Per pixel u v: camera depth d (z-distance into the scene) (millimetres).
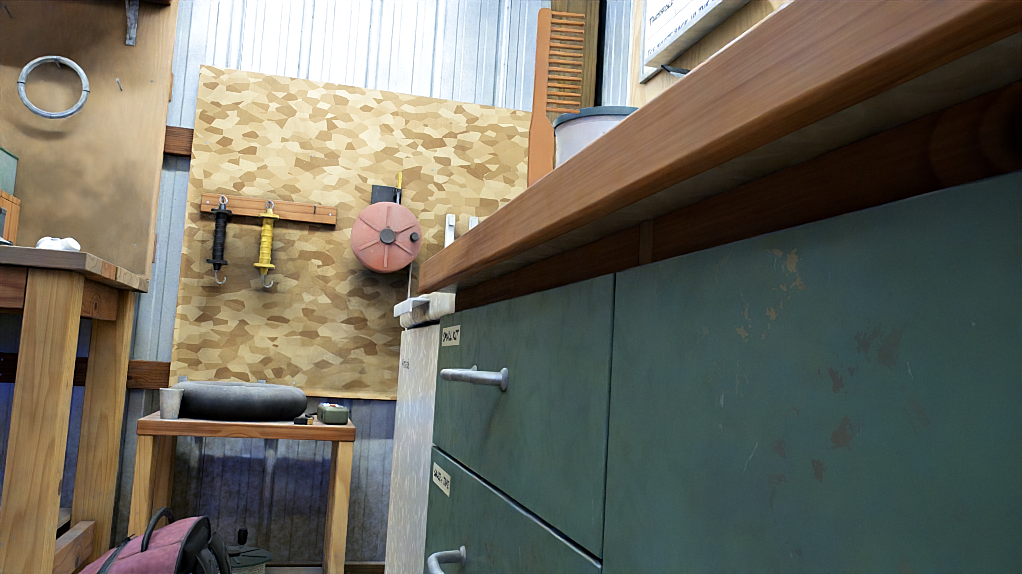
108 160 2318
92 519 2164
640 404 433
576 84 2732
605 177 429
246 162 2547
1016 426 206
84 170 2299
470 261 767
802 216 337
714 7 1540
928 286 239
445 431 982
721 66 314
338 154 2625
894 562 244
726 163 351
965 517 219
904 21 216
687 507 372
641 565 415
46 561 1661
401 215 2529
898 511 244
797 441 295
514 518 653
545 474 584
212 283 2493
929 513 232
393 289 2638
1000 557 208
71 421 2415
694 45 1732
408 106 2698
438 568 749
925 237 242
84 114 2310
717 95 315
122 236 2311
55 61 2260
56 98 2294
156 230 2517
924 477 235
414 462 1406
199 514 2487
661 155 362
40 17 2299
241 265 2519
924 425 236
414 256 2530
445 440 977
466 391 880
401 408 1639
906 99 260
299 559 2555
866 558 255
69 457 2406
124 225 2315
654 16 1935
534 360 635
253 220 2539
